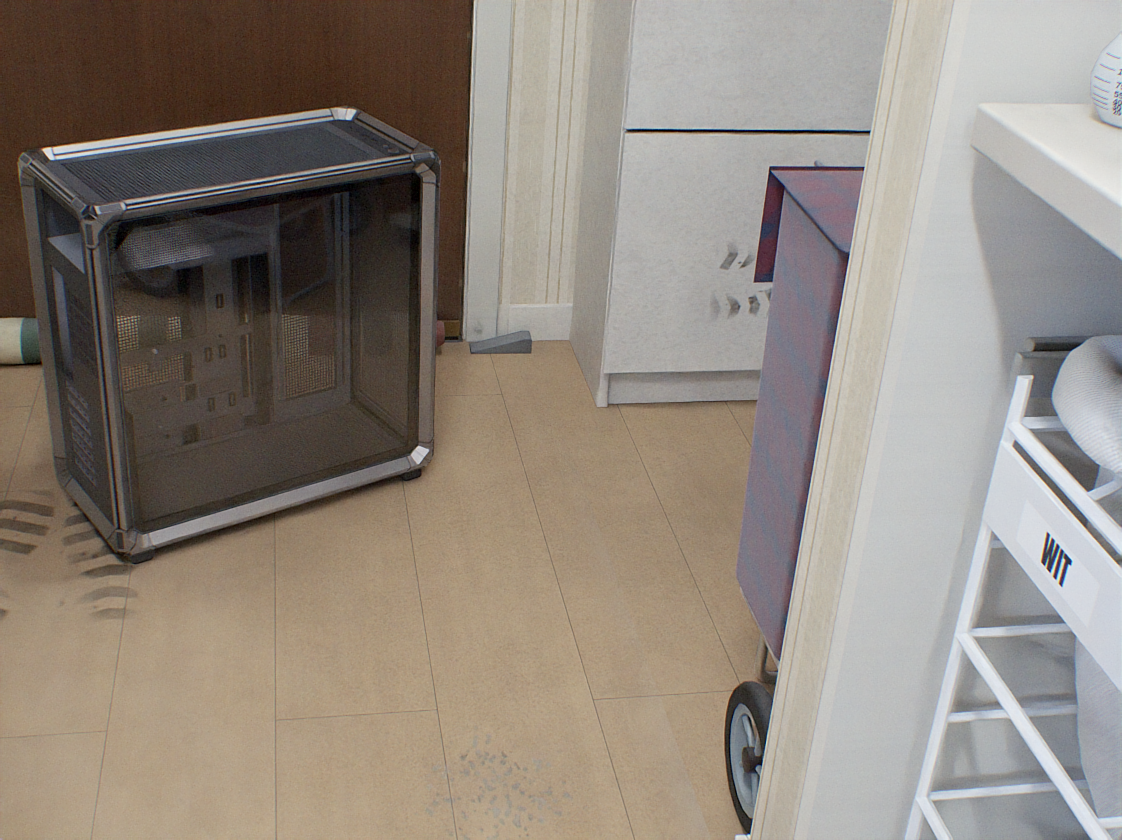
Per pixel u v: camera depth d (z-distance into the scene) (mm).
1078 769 1360
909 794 1337
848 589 1205
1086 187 853
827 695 1259
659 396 2461
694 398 2475
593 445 2325
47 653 1780
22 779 1587
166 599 1893
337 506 2118
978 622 1248
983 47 990
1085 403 980
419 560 2008
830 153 2263
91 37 2275
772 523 1553
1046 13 986
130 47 2292
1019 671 1285
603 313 2372
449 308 2609
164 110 2350
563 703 1757
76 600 1879
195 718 1692
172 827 1538
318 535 2047
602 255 2367
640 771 1659
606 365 2379
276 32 2320
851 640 1233
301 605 1899
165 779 1601
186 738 1661
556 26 2392
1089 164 875
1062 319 1110
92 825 1534
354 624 1870
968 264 1072
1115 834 1221
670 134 2203
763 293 2364
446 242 2546
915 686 1272
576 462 2274
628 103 2167
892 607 1223
